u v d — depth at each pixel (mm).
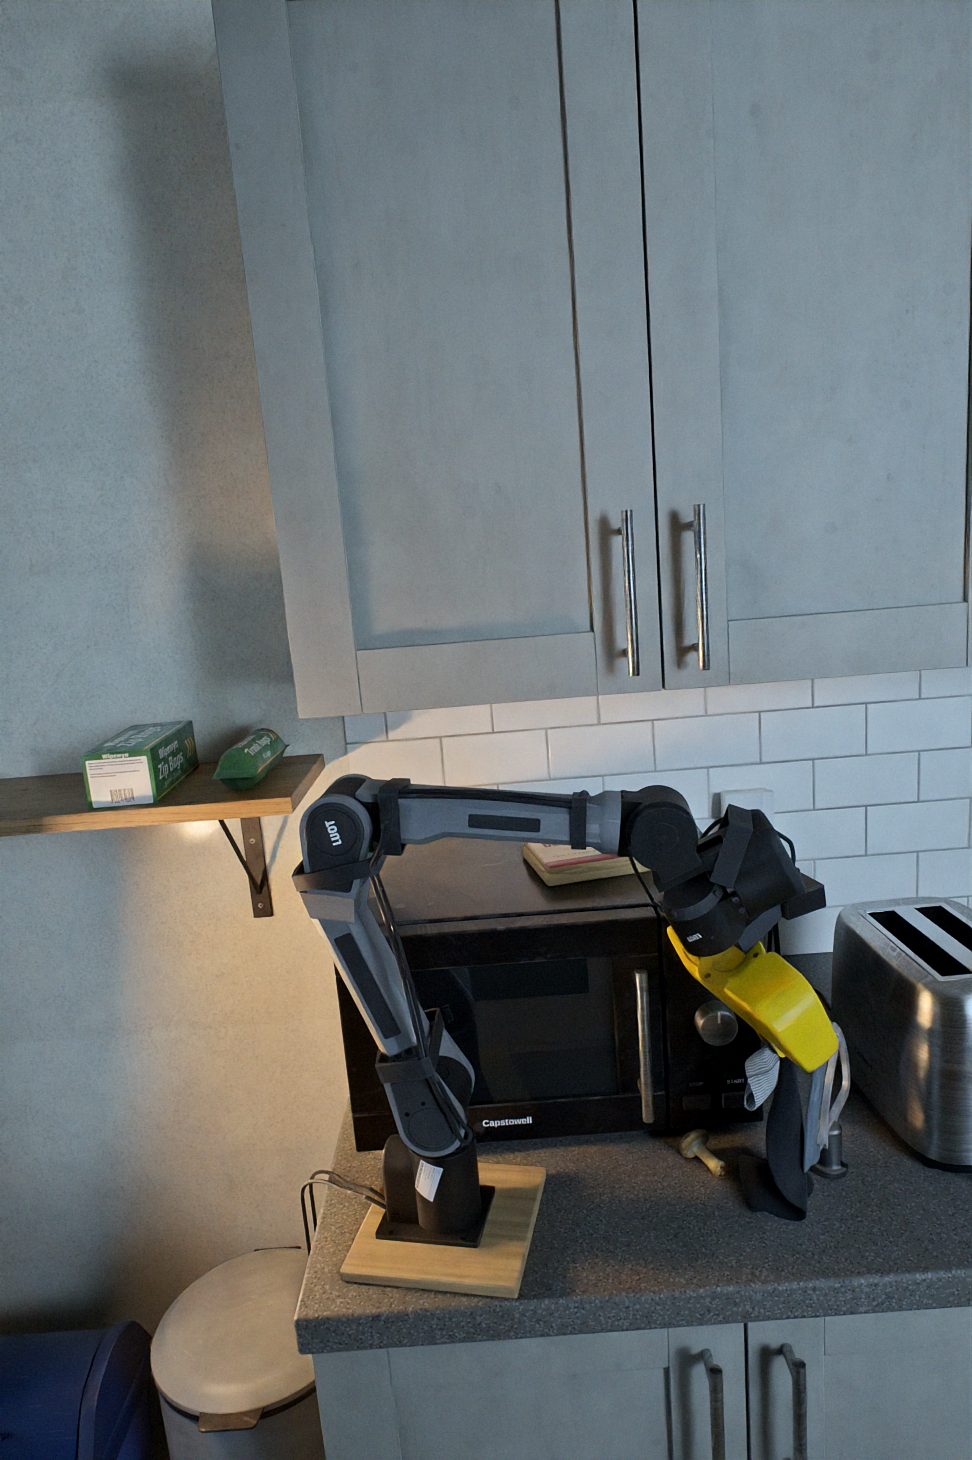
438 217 940
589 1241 886
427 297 955
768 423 982
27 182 1216
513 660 1022
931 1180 930
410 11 903
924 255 950
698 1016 978
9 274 1238
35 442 1281
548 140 926
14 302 1245
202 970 1438
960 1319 867
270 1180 1512
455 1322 823
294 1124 1492
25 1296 1553
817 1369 877
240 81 907
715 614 1013
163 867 1405
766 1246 862
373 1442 890
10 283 1240
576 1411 894
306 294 946
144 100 1198
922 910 1104
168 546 1310
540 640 1018
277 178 924
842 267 952
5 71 1190
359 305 956
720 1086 1007
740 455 988
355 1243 890
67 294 1243
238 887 1412
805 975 1365
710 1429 890
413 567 1009
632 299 949
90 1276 1546
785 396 976
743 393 975
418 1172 881
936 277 954
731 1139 1016
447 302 956
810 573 1013
